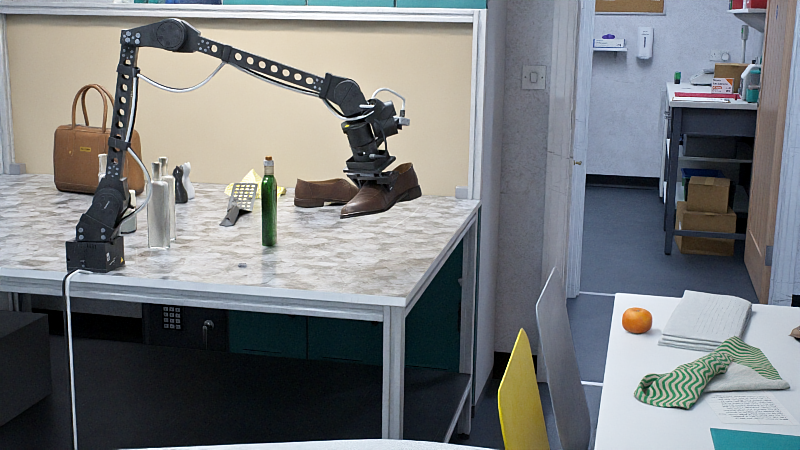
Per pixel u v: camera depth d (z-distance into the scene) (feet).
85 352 11.261
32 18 11.223
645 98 26.516
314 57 10.637
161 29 7.031
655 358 6.418
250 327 11.891
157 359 11.074
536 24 11.919
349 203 7.275
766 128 17.126
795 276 15.649
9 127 11.494
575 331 14.778
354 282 7.193
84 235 7.306
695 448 5.093
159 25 7.034
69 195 10.309
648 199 25.466
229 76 10.876
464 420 10.951
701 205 19.688
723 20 25.687
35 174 11.551
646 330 6.872
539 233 12.401
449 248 8.923
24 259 7.689
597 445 5.108
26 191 10.490
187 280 7.173
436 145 10.550
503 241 12.529
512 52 12.049
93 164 10.193
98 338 14.100
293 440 9.051
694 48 25.984
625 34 26.320
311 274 7.391
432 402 9.984
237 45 10.788
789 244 15.527
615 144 26.932
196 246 8.199
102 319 14.078
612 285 17.323
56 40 11.215
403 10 10.212
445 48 10.330
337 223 9.173
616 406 5.621
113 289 7.330
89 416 9.508
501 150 12.238
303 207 9.889
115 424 9.336
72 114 10.269
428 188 10.659
